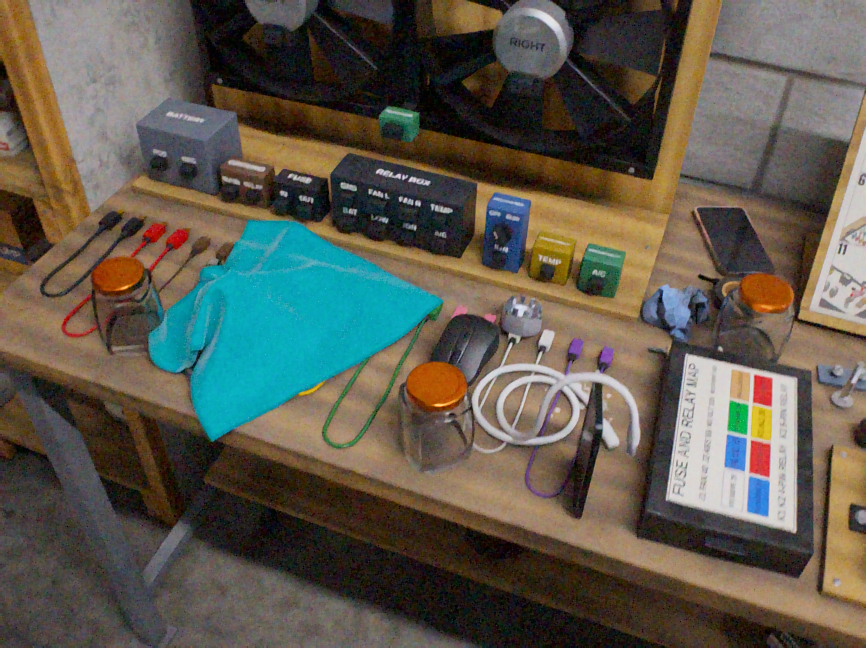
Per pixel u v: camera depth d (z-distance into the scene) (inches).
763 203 50.21
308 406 37.99
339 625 66.93
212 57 49.94
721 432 35.00
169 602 67.96
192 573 69.92
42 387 44.65
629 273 44.45
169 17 53.45
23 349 40.16
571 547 33.38
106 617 66.82
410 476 35.33
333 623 67.04
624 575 33.31
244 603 68.09
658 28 39.15
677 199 50.28
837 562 32.11
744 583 31.95
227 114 48.16
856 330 41.46
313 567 70.64
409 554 63.69
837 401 38.51
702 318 41.83
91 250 45.69
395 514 65.94
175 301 42.85
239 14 46.91
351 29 45.41
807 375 37.48
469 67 42.63
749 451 34.30
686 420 35.44
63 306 42.41
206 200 48.41
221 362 37.67
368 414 37.72
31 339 40.66
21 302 42.56
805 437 34.89
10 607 67.13
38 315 41.90
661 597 61.16
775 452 34.28
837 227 41.25
